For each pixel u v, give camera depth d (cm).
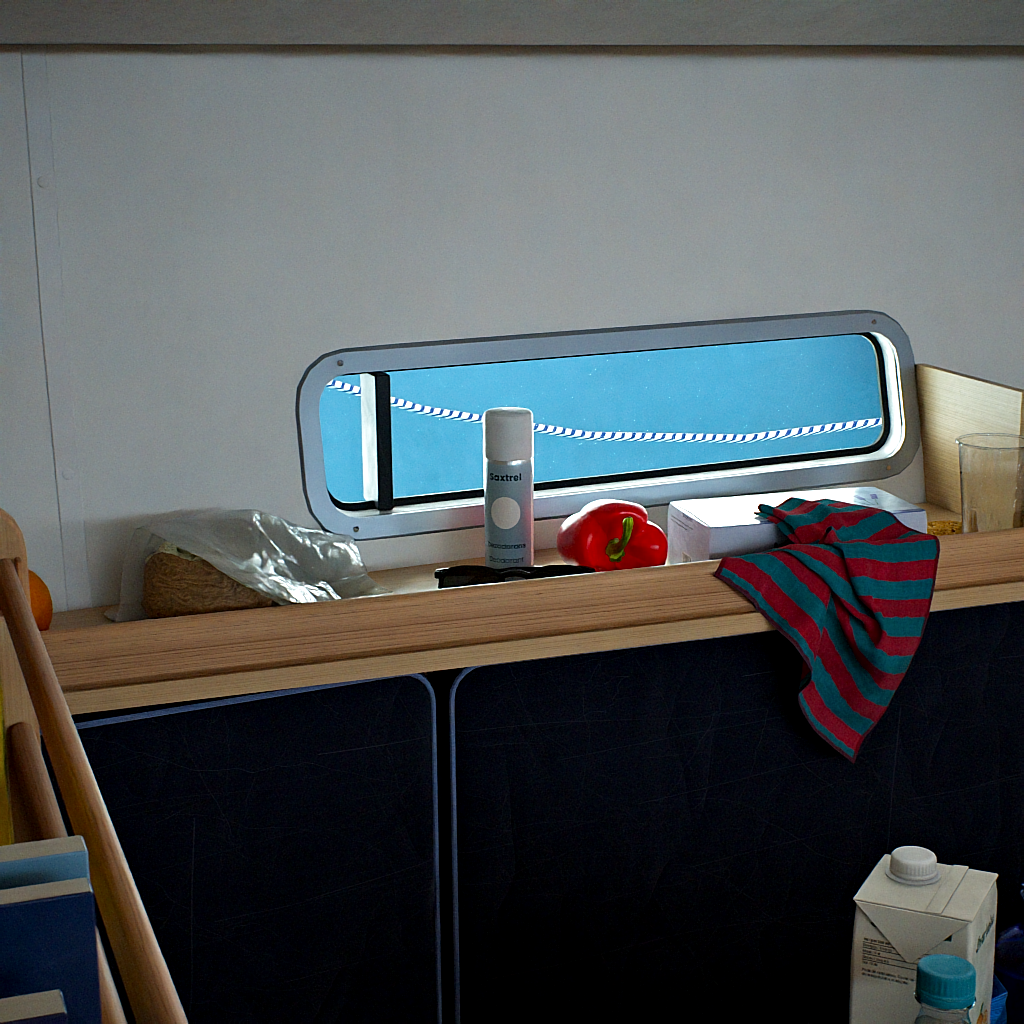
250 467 176.8
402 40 166.3
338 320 181.3
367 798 159.3
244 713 153.0
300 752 155.6
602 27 168.9
